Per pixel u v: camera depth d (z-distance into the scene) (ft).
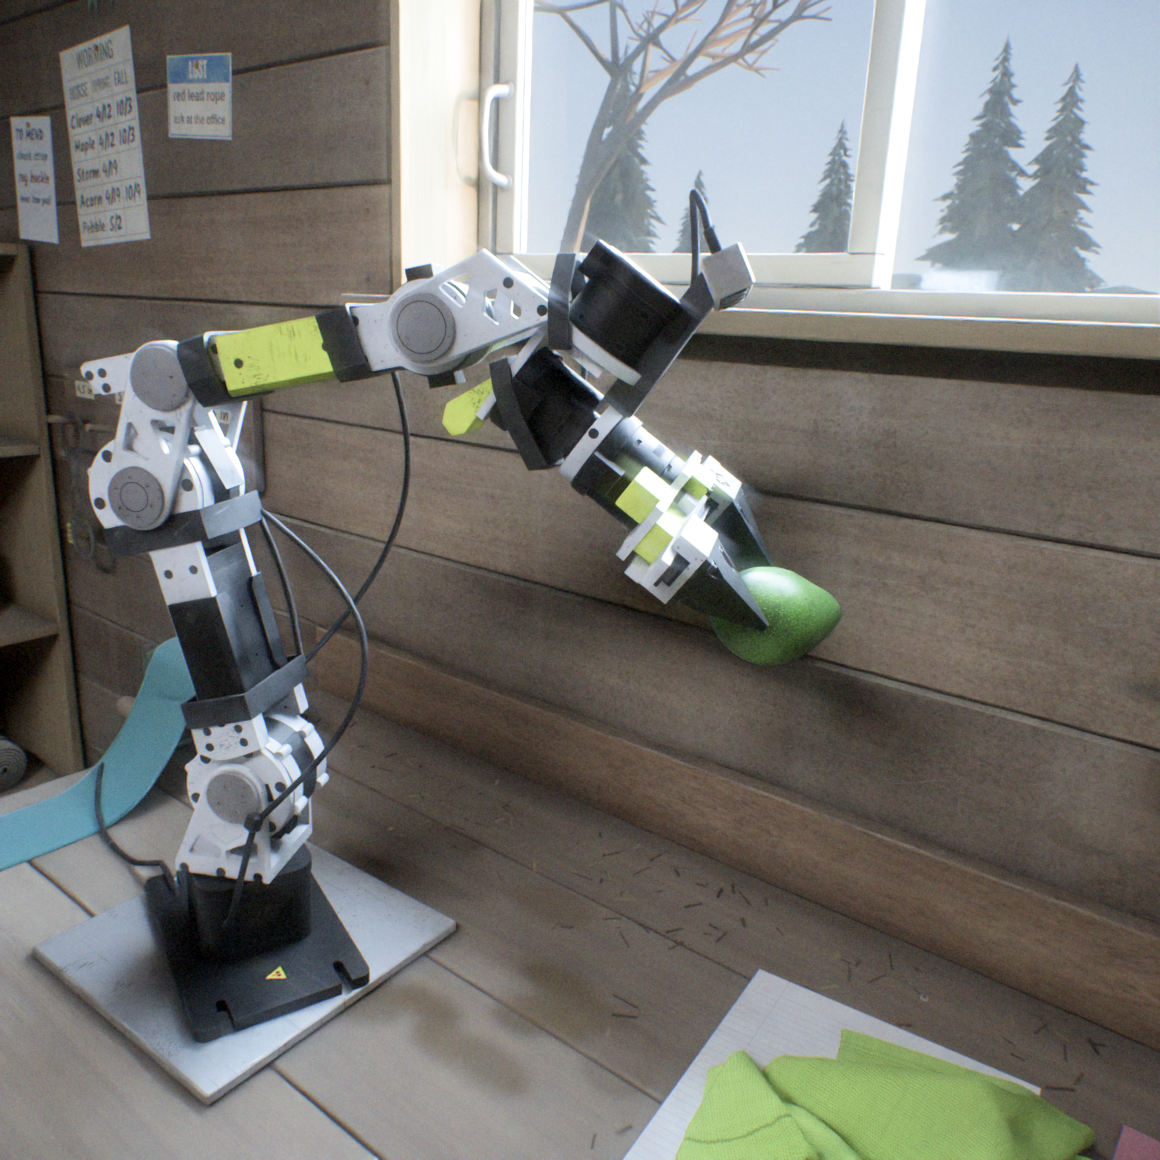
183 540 2.151
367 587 2.506
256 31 3.782
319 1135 1.974
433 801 3.313
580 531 3.215
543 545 3.331
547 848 3.055
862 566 2.616
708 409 2.826
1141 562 2.197
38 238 5.204
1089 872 2.393
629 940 2.626
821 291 2.969
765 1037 2.290
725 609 1.873
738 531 2.150
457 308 1.894
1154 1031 2.295
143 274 4.633
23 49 4.949
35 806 3.163
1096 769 2.338
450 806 3.285
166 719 3.265
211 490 2.171
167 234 4.441
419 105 3.439
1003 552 2.379
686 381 2.855
